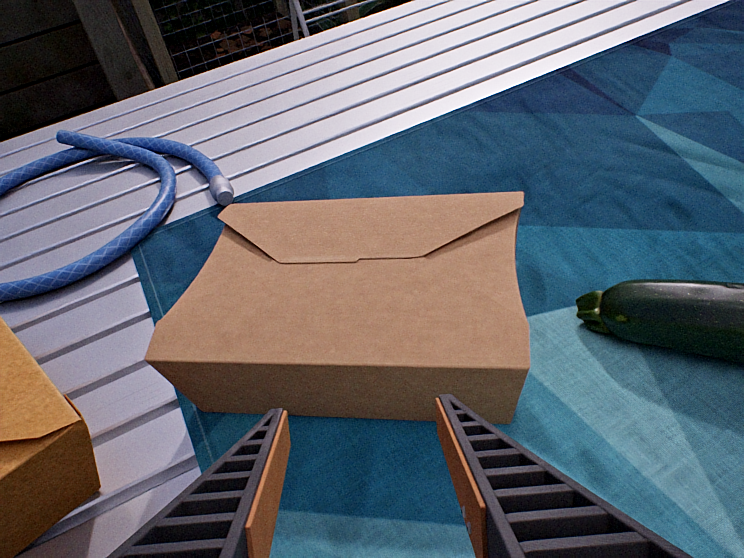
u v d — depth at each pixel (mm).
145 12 1724
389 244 348
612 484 291
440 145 547
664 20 667
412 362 291
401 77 669
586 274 397
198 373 325
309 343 308
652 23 666
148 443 355
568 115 549
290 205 405
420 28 767
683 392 321
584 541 104
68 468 306
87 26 1674
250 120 651
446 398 182
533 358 354
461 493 144
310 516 304
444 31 747
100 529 319
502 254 336
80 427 295
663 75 575
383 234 356
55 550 314
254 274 349
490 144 534
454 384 298
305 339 310
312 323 315
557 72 614
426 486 305
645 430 309
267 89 704
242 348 314
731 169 453
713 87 544
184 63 2269
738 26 625
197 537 121
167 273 472
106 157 650
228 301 336
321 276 338
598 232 426
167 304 444
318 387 319
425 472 311
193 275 464
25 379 316
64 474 306
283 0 2602
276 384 322
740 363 329
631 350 347
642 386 328
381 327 306
